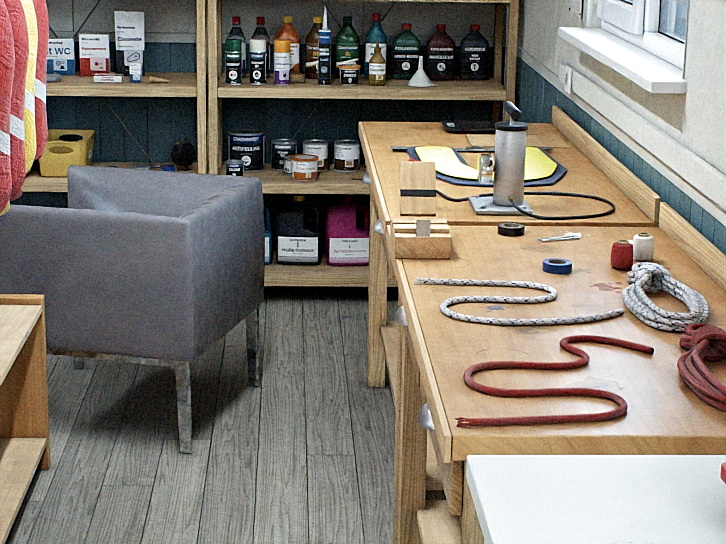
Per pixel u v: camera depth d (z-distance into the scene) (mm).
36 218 4569
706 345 2631
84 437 4768
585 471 2124
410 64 6318
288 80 6112
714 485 2083
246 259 4945
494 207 3776
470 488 2131
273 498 4329
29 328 4170
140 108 6494
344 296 6398
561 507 2002
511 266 3268
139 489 4376
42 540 4034
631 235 3569
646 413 2388
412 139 4801
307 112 6528
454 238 3510
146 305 4541
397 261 3296
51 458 4594
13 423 4463
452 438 2281
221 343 5736
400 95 6056
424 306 2955
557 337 2772
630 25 4223
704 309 2882
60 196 6573
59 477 4452
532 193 3999
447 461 2289
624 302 2988
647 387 2509
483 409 2393
